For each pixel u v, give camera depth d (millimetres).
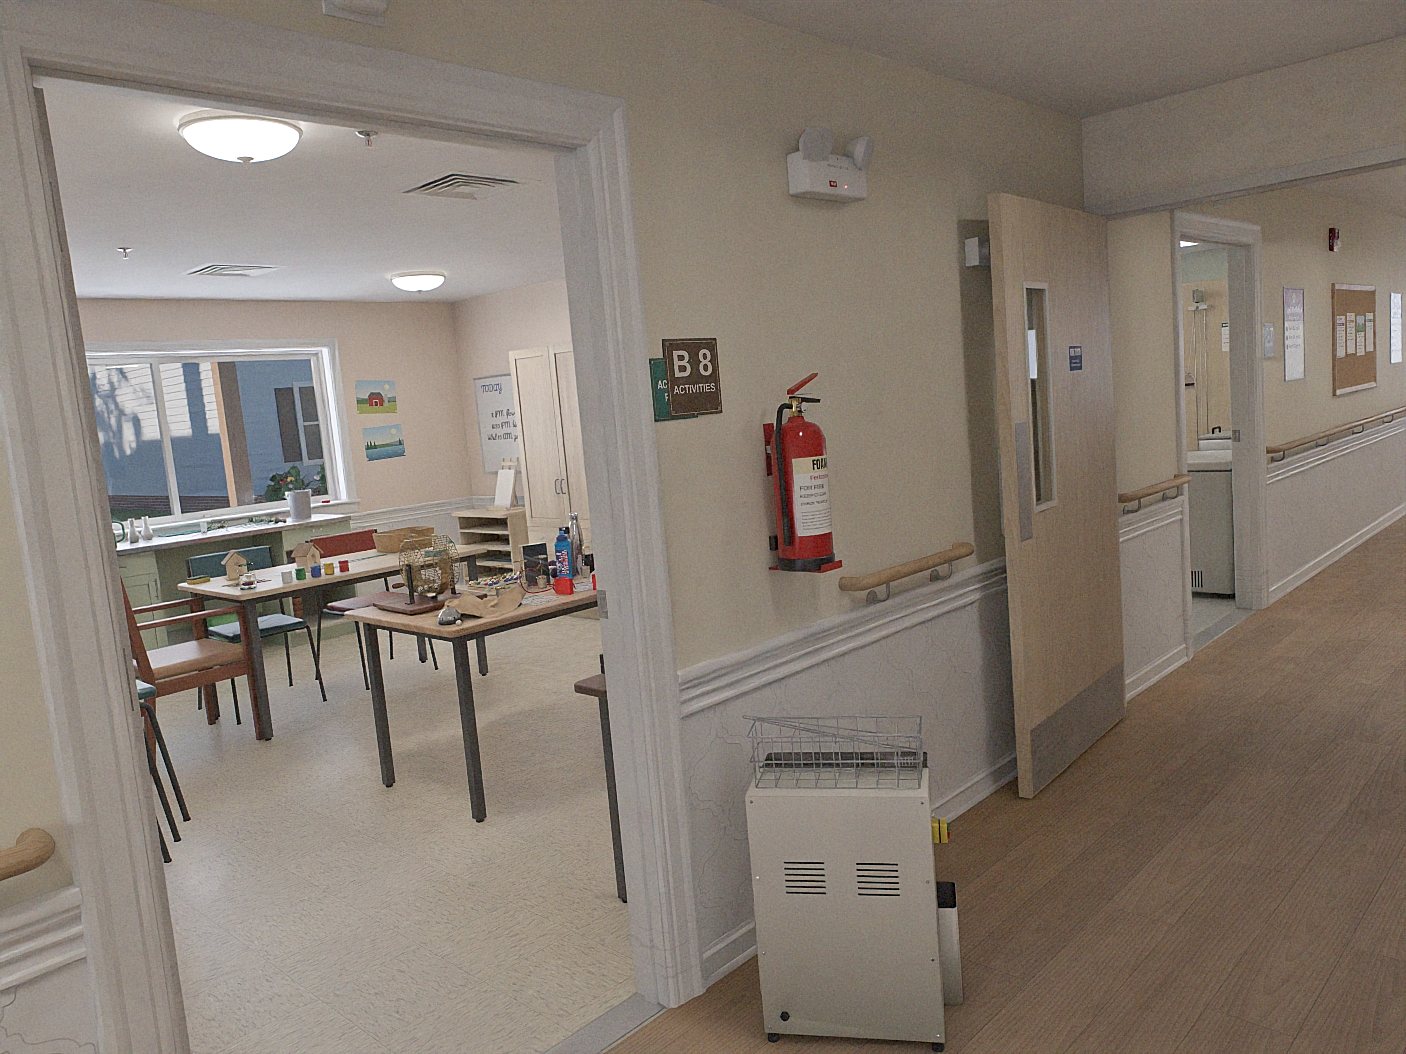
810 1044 2343
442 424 8564
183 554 7023
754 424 2718
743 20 2658
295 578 5243
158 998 1671
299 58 1804
